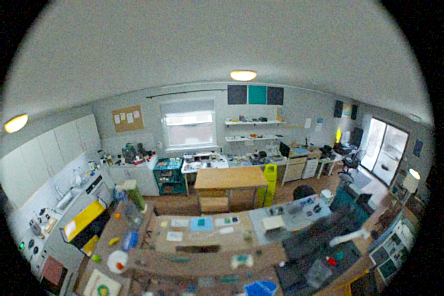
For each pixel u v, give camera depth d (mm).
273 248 776
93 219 1105
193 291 673
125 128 2695
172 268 664
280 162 2620
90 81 659
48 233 515
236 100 2632
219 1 206
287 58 701
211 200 2154
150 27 295
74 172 1690
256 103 2679
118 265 622
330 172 2957
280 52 606
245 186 1709
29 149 560
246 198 2747
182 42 494
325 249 804
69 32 107
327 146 3082
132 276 625
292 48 500
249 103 2672
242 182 1788
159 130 2812
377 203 1427
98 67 479
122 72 771
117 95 2371
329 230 755
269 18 270
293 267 765
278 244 799
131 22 227
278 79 1974
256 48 598
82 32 147
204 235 1249
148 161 2576
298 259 707
